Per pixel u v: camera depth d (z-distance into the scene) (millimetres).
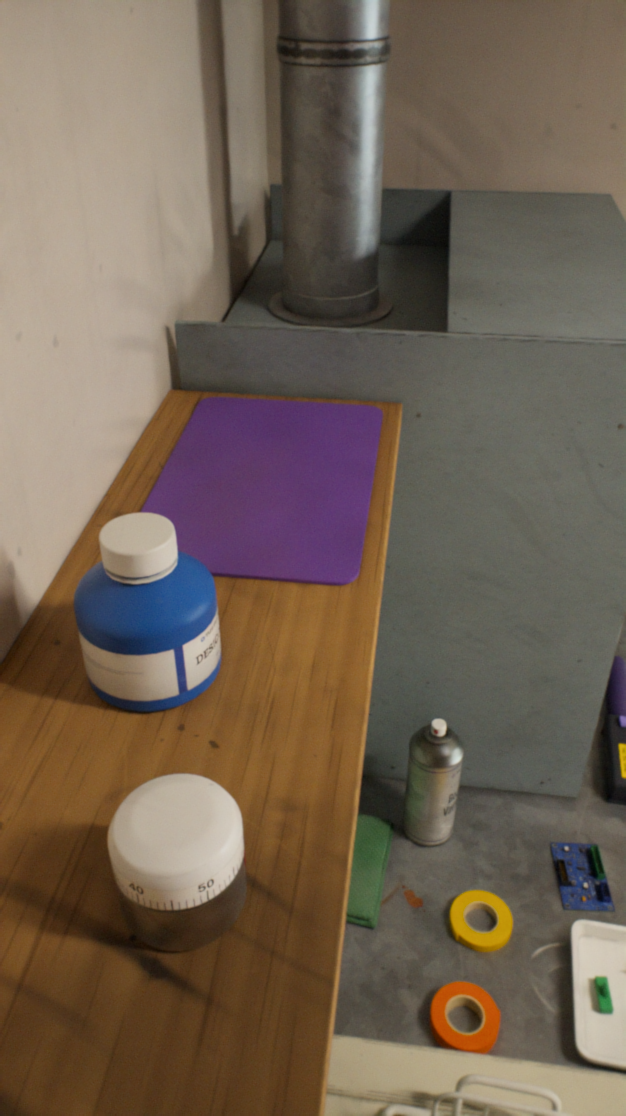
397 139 1328
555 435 909
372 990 994
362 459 802
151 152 818
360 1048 836
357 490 759
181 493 755
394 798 1209
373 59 957
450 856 1135
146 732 537
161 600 519
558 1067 824
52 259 622
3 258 551
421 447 936
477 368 879
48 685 571
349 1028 960
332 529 710
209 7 980
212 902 409
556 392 882
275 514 728
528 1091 749
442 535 996
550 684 1100
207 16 974
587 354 856
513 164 1327
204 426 855
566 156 1312
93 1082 377
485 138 1312
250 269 1303
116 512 737
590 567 995
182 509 734
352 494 753
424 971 1012
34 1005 403
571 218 1198
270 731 538
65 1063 383
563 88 1263
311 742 531
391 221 1357
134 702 542
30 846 472
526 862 1128
